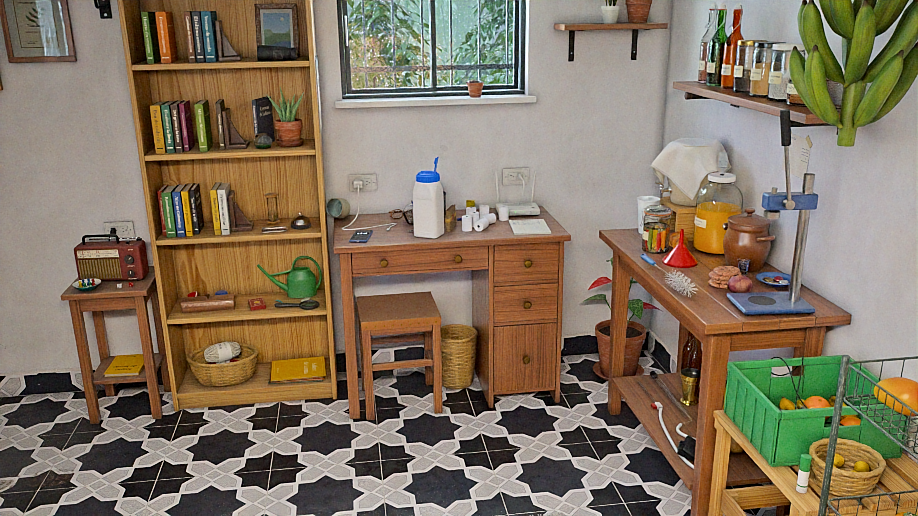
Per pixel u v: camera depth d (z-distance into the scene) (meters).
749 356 2.987
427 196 3.157
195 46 3.058
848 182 2.338
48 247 3.445
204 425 3.352
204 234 3.306
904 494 1.950
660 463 3.040
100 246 3.267
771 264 2.793
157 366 3.463
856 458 2.023
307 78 3.367
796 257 2.361
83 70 3.246
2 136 3.280
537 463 3.050
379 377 3.756
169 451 3.162
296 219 3.359
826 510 1.899
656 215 2.875
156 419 3.405
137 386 3.689
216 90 3.331
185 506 2.818
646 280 2.740
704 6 3.189
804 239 2.339
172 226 3.256
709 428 2.465
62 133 3.309
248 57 3.308
